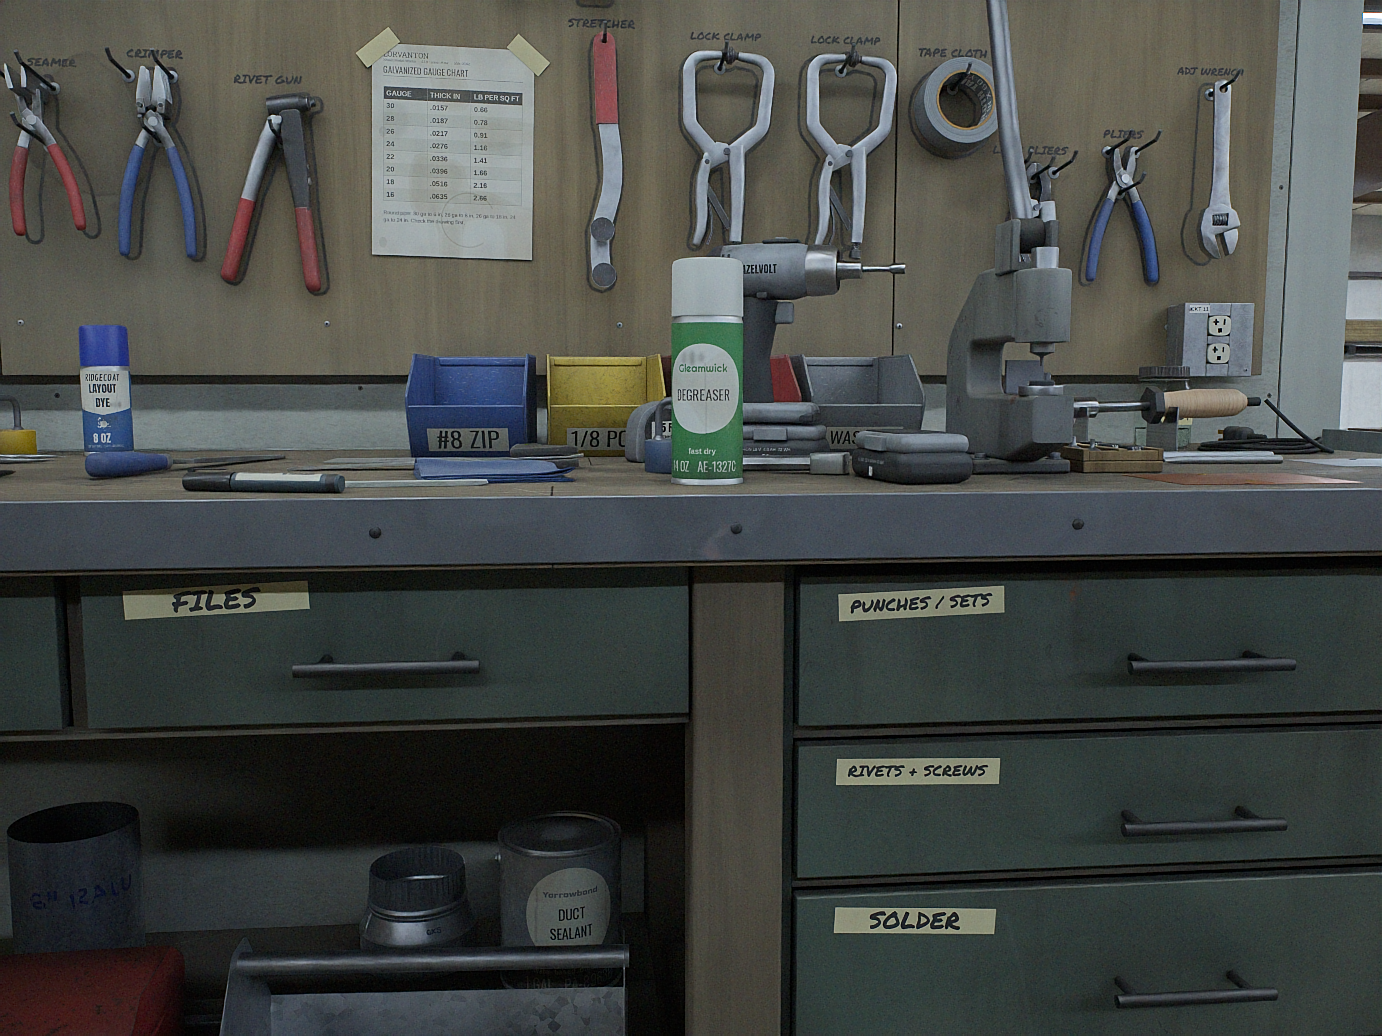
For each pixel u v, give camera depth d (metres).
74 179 1.579
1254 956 1.153
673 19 1.675
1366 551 1.064
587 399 1.678
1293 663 1.077
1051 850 1.121
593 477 1.176
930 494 1.015
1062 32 1.729
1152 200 1.768
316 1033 1.369
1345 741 1.138
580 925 1.511
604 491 1.026
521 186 1.678
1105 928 1.135
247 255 1.654
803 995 1.113
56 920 1.506
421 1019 1.373
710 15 1.680
